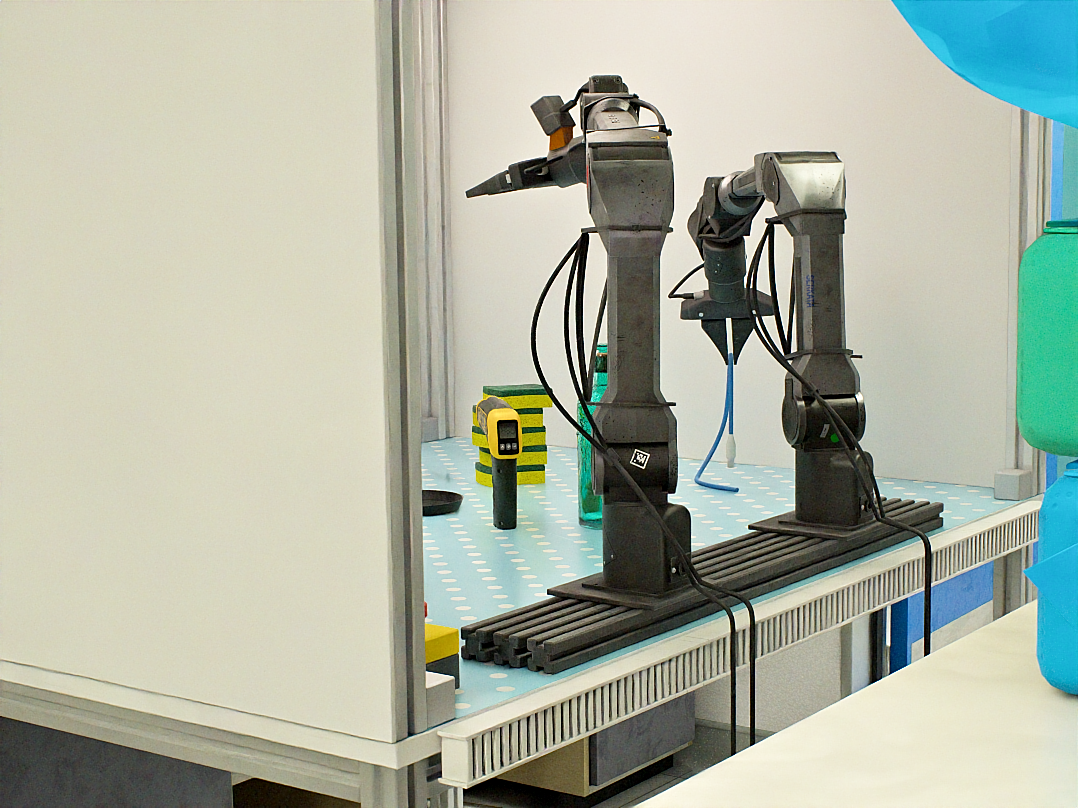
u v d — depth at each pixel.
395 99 1.548
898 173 2.748
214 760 1.731
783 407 2.294
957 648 0.328
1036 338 0.293
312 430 1.597
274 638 1.648
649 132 1.999
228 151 1.618
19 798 2.812
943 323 2.733
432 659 1.709
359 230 1.544
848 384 2.268
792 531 2.252
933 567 2.328
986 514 2.523
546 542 2.382
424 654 1.610
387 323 1.547
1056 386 0.292
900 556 2.288
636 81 2.984
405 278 1.562
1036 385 0.294
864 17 2.752
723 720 4.383
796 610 2.059
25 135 1.763
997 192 2.666
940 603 4.432
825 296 2.260
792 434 2.267
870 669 4.246
